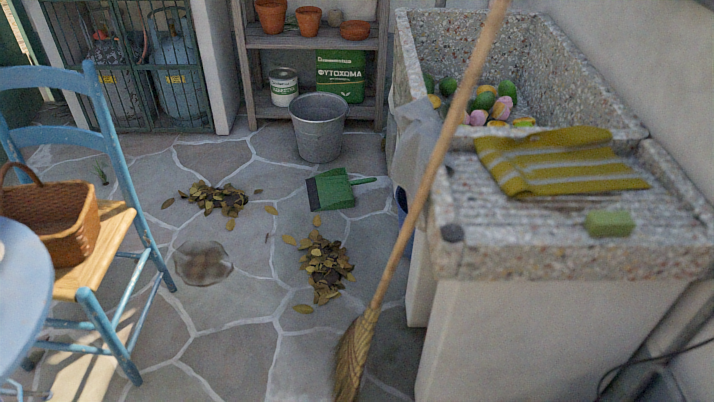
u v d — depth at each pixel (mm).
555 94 1465
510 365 1100
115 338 1234
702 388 886
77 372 1428
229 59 2396
